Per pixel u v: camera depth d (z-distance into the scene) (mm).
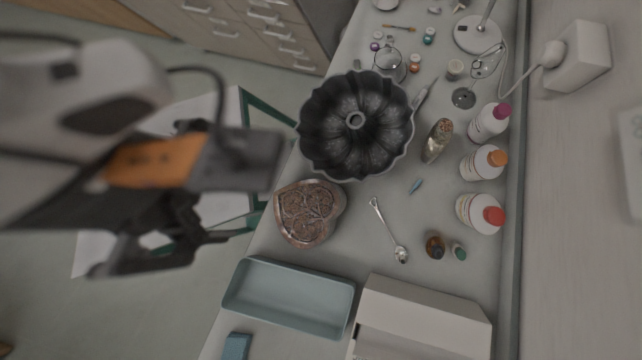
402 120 526
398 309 347
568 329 263
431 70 605
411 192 479
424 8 692
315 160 425
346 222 459
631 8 279
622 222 229
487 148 387
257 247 438
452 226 460
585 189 286
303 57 1182
